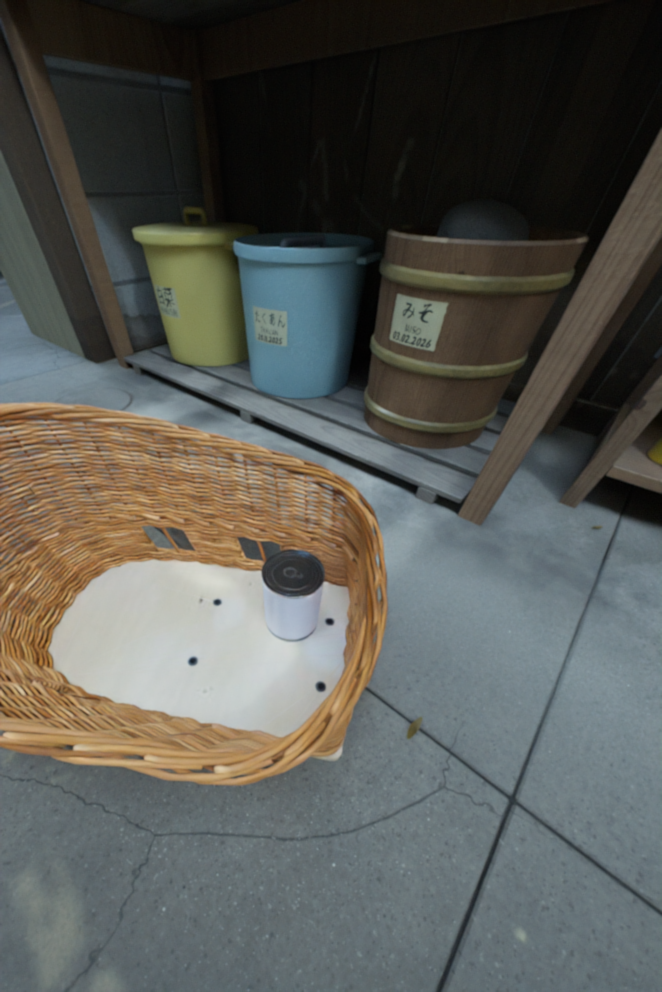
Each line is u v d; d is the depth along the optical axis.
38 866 0.327
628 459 0.618
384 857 0.332
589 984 0.279
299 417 0.859
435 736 0.404
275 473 0.470
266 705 0.416
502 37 0.634
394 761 0.386
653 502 0.697
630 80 0.577
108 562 0.558
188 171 1.126
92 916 0.305
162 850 0.335
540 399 0.476
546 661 0.467
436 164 0.784
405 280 0.573
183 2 0.748
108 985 0.279
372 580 0.333
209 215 1.152
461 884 0.319
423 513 0.673
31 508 0.471
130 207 1.065
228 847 0.336
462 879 0.321
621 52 0.568
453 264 0.522
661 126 0.583
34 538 0.483
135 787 0.370
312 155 0.927
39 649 0.449
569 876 0.323
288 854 0.333
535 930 0.299
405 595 0.541
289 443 0.852
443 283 0.538
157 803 0.360
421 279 0.553
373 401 0.776
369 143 0.838
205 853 0.333
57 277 1.050
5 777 0.376
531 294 0.539
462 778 0.375
